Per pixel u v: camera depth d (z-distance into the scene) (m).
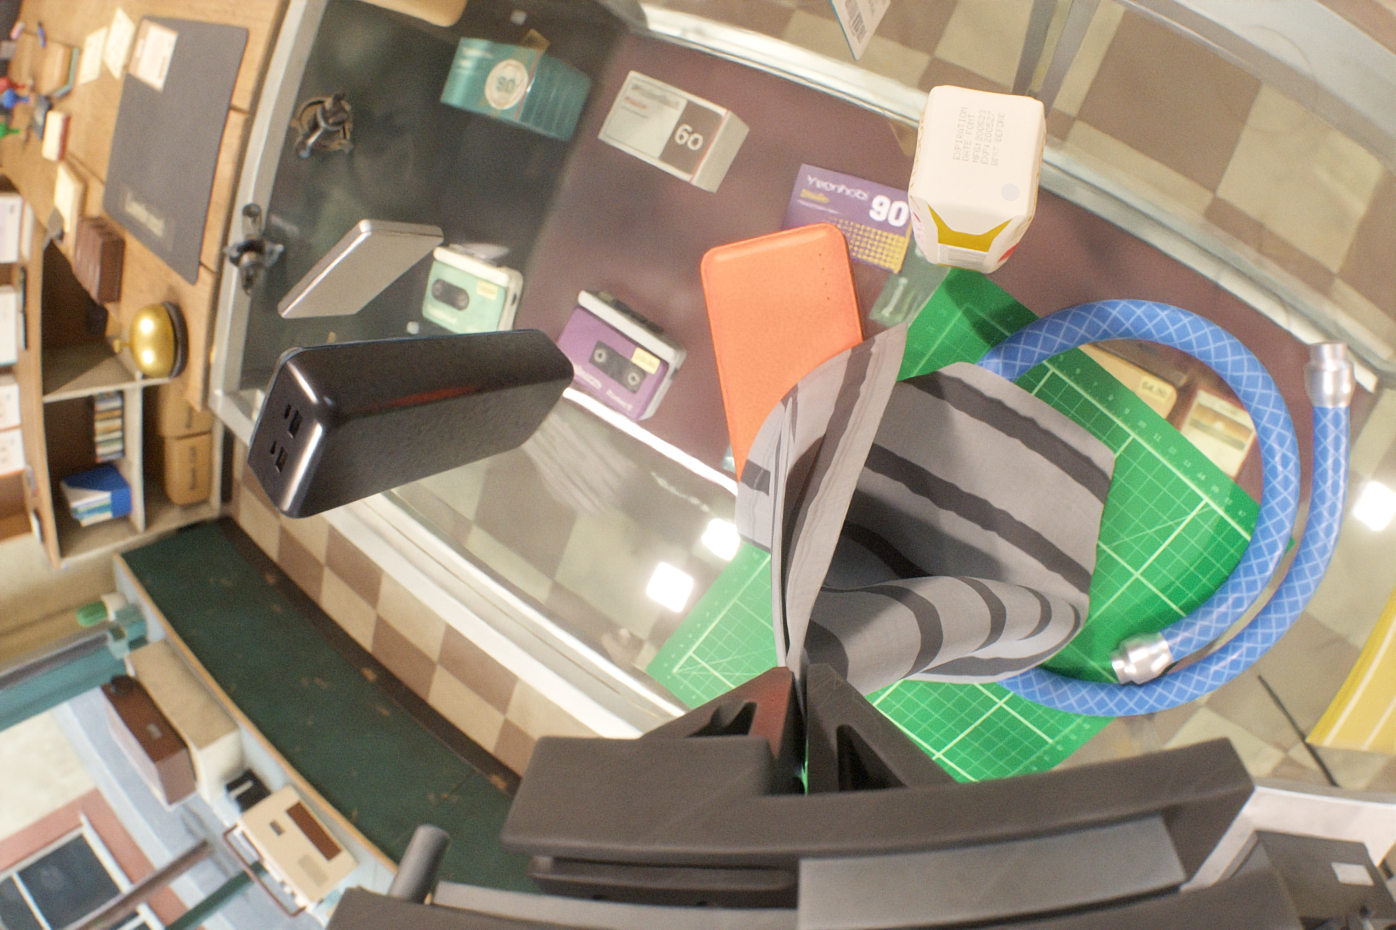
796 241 0.278
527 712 1.785
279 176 0.490
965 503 0.272
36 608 1.688
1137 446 0.253
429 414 0.247
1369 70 0.177
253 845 1.293
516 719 1.812
